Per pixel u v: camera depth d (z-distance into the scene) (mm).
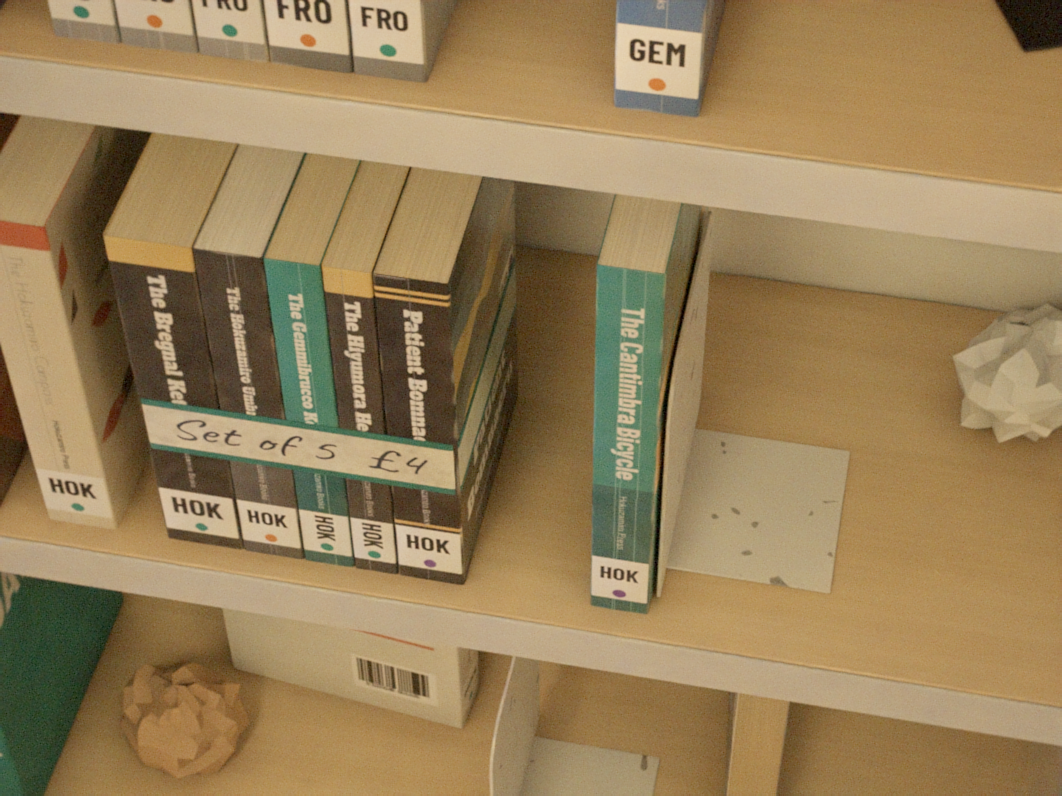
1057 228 680
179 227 796
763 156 683
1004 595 902
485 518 932
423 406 827
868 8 732
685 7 664
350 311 796
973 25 726
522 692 1098
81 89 721
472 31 725
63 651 1149
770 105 699
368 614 912
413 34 693
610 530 860
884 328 1006
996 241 689
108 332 882
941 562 914
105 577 931
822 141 687
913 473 947
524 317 1012
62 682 1154
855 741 1173
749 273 1031
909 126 692
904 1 735
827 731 1177
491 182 831
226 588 919
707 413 971
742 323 1009
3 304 833
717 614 897
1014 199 675
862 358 993
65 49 720
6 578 1053
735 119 694
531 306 1017
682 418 879
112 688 1199
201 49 716
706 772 1160
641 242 761
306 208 803
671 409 817
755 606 899
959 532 925
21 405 878
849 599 901
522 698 1102
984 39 721
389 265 782
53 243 808
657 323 768
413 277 778
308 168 818
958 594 903
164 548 922
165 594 932
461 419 842
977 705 873
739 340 1001
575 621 895
